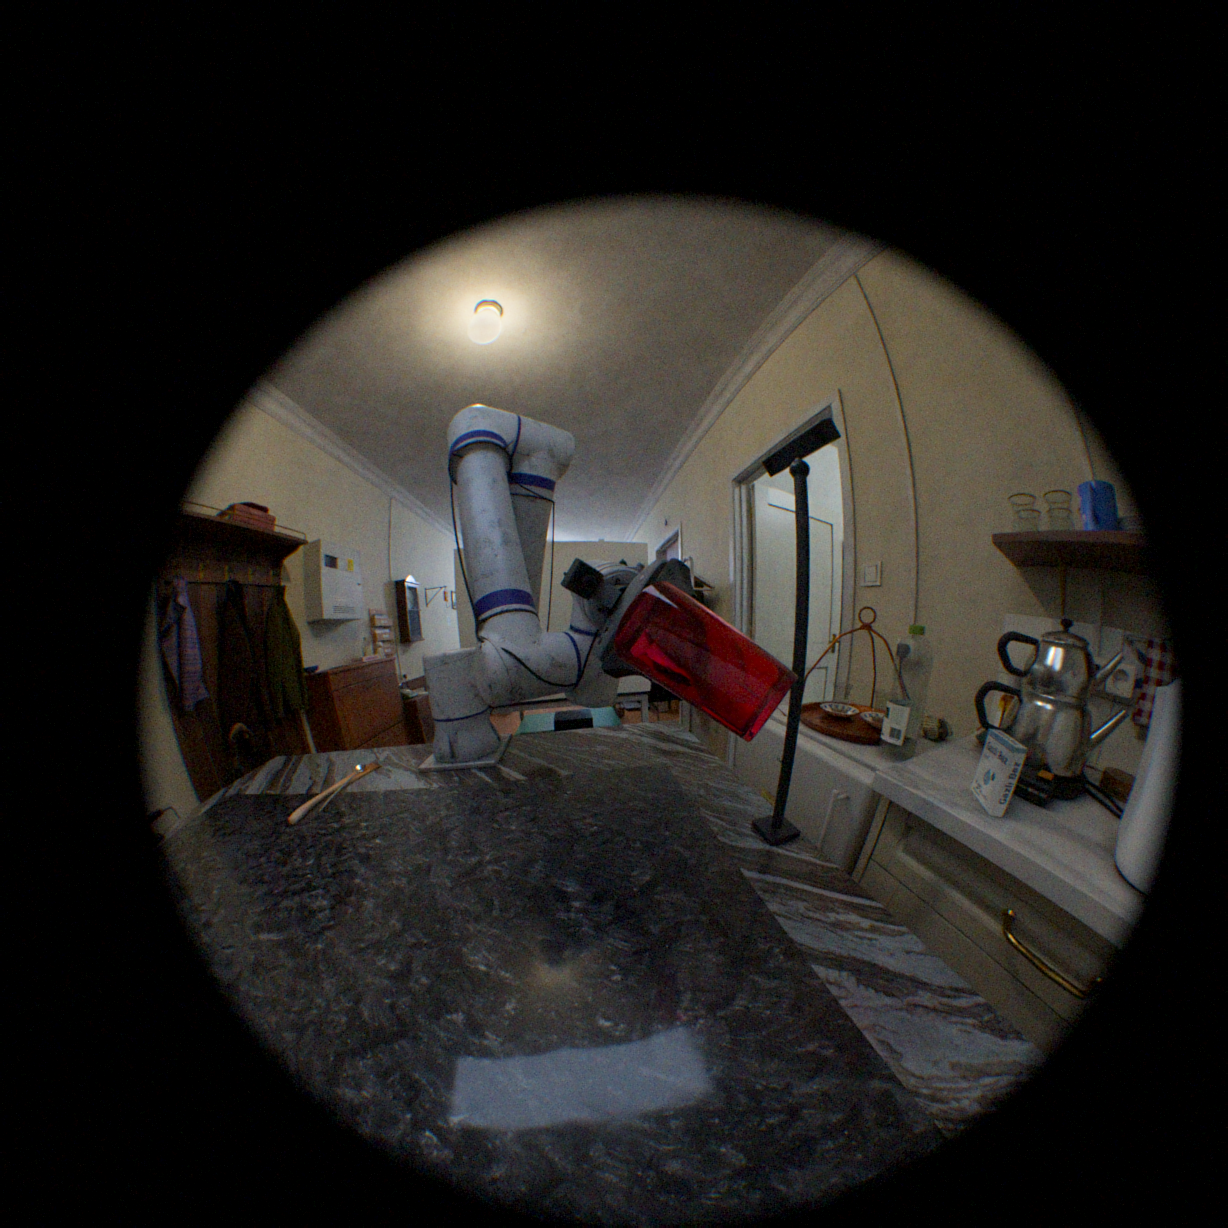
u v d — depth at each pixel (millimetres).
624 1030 177
